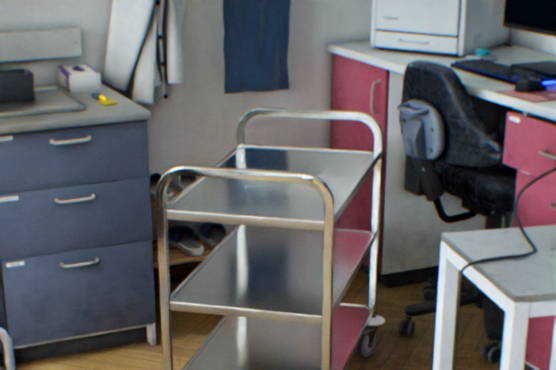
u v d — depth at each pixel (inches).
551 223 137.47
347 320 151.82
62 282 152.52
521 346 78.18
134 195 152.11
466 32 166.15
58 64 166.93
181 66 168.37
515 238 87.98
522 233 83.30
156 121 176.31
